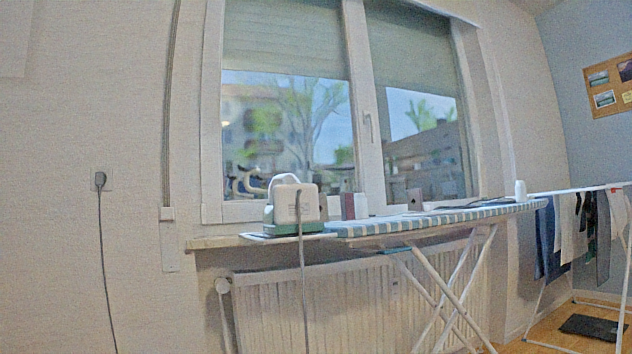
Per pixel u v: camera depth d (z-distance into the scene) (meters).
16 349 0.699
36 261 0.753
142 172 0.944
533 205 1.055
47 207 0.790
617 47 1.676
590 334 1.345
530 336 1.563
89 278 0.826
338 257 1.330
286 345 1.080
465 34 1.833
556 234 1.367
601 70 1.775
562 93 2.116
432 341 1.351
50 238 0.783
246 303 1.052
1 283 0.703
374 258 1.267
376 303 1.250
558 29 2.050
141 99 0.962
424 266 0.918
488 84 1.719
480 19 1.801
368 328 1.231
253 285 1.063
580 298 1.907
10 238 0.727
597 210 1.177
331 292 1.176
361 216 1.055
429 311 1.366
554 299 1.869
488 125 1.747
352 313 1.210
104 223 0.873
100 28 0.907
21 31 0.789
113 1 0.930
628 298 1.643
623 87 1.658
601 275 1.159
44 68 0.814
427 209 1.406
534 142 1.876
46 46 0.819
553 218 1.511
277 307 1.095
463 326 1.444
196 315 0.958
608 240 1.225
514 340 1.578
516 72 1.896
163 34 1.008
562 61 2.069
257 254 1.197
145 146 0.956
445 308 1.403
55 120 0.825
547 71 2.167
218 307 1.111
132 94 0.950
